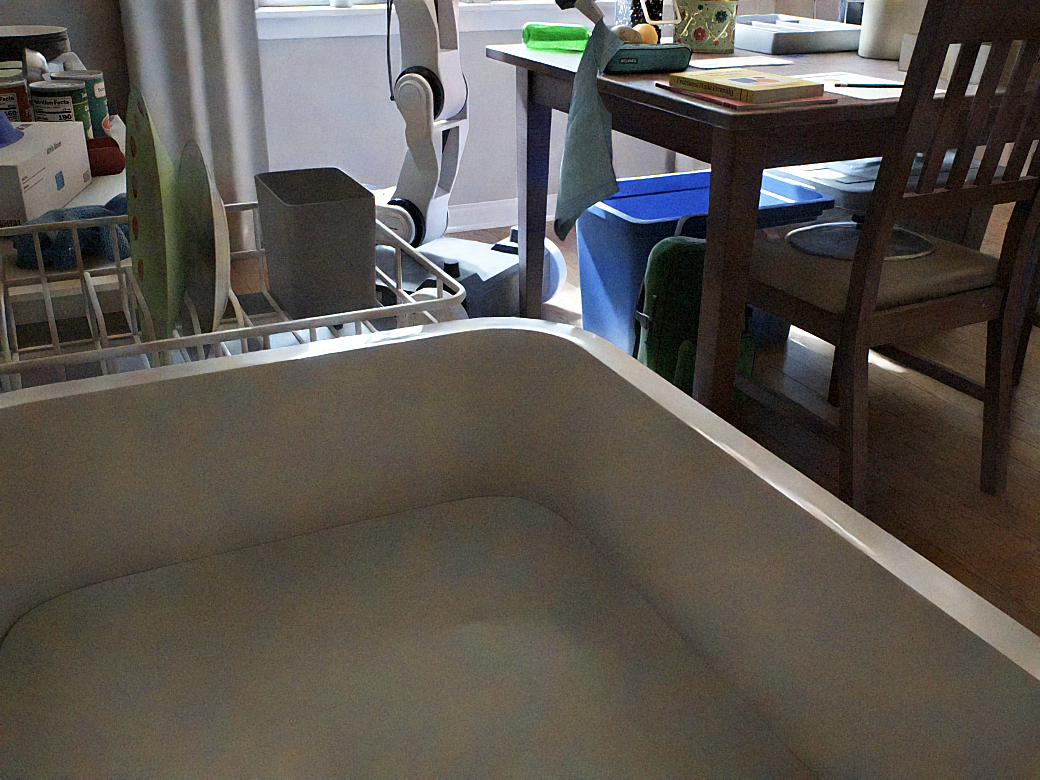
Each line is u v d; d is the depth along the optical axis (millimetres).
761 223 2549
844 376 1835
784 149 1862
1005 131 1735
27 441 458
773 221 2563
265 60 3228
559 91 2363
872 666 353
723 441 427
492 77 3571
